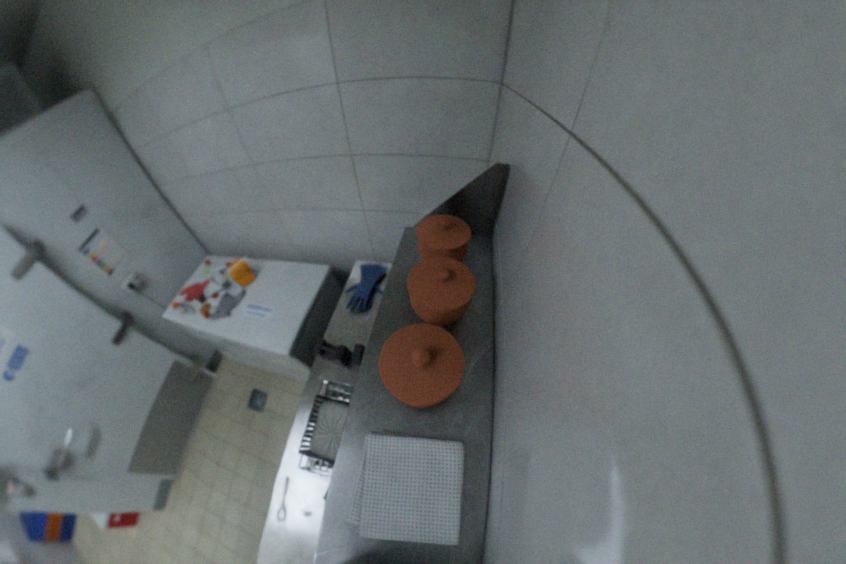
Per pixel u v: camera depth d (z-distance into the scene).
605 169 0.131
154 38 0.313
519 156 0.372
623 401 0.099
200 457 1.239
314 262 1.520
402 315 0.478
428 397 0.289
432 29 0.467
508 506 0.209
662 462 0.063
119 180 0.703
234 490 1.151
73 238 0.498
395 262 0.568
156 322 1.128
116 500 0.559
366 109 0.702
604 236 0.136
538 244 0.266
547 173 0.243
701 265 0.063
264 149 0.839
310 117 0.726
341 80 0.612
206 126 0.709
